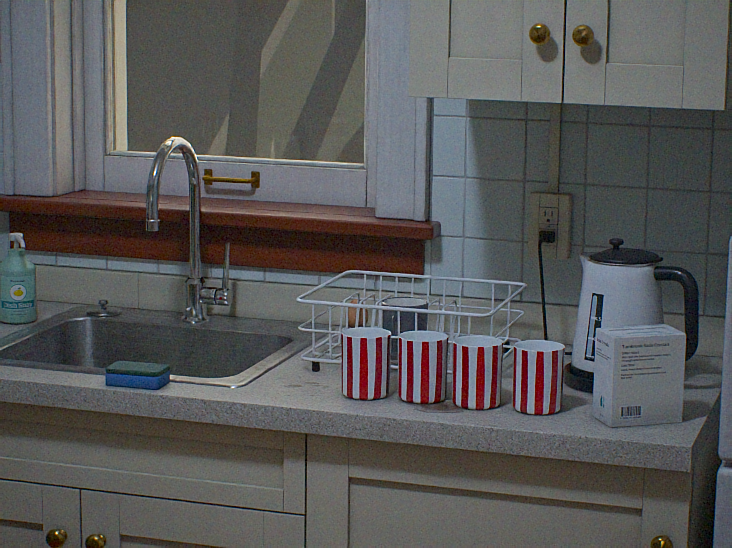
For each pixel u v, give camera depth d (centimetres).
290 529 289.0
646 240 320.0
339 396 288.8
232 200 353.1
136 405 290.2
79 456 299.6
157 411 289.2
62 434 299.9
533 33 279.5
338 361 302.2
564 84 282.6
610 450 266.9
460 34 287.2
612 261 290.1
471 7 285.8
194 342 337.1
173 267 349.8
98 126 361.8
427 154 328.7
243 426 285.0
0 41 353.5
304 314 341.8
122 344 341.8
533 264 327.2
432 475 279.7
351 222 331.1
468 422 274.6
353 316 324.6
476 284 331.3
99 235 352.3
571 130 320.6
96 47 358.8
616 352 270.3
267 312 344.1
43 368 303.7
